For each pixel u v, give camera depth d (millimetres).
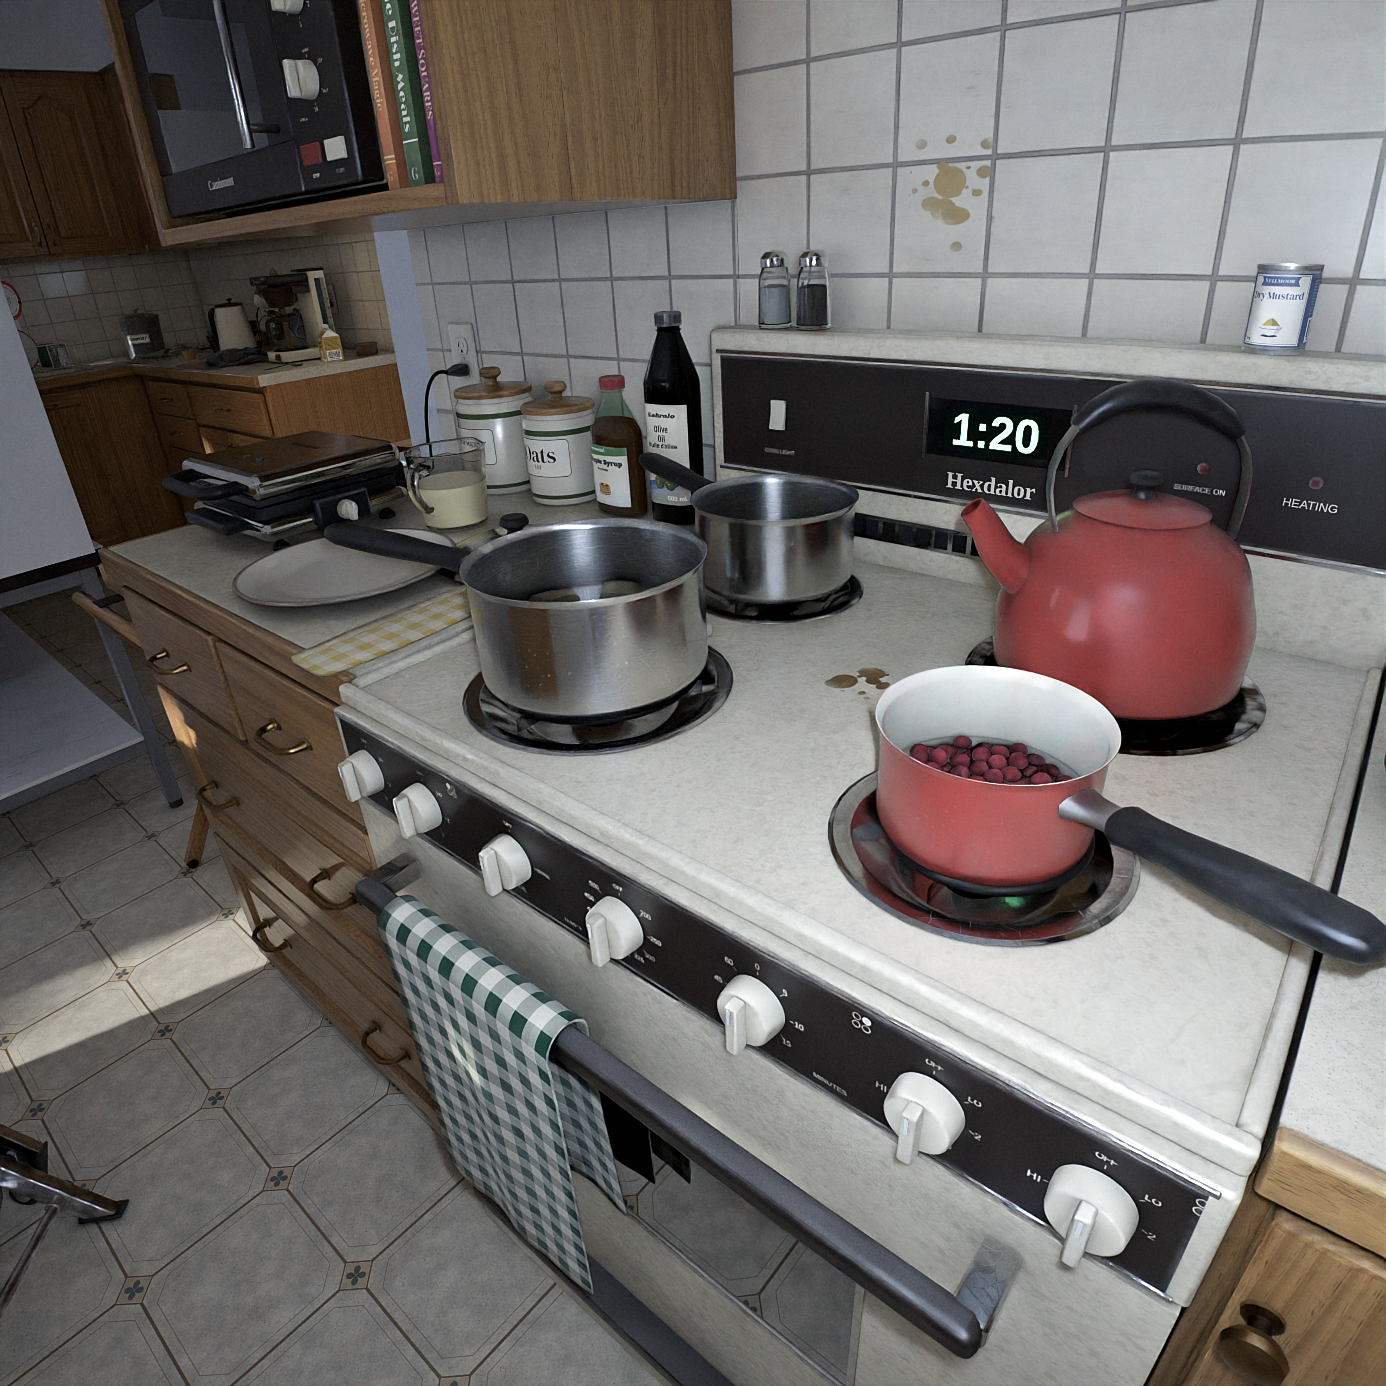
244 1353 1090
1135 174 766
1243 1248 423
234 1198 1286
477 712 749
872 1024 469
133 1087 1471
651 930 581
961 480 920
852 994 475
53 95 3490
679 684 717
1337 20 633
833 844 566
